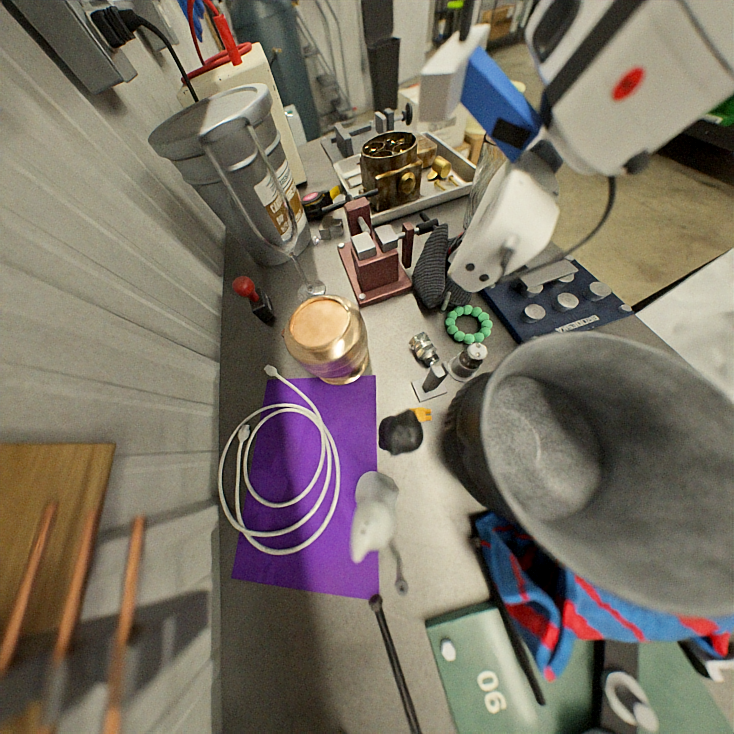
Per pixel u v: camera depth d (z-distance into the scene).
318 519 0.222
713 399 0.105
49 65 0.229
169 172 0.387
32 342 0.155
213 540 0.244
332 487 0.233
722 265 0.353
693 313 0.329
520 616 0.130
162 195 0.354
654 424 0.128
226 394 0.309
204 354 0.336
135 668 0.062
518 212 0.141
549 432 0.204
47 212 0.188
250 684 0.176
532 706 0.140
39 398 0.149
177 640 0.074
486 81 0.131
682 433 0.116
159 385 0.246
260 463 0.257
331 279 0.369
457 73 0.122
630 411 0.139
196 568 0.214
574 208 1.533
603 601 0.131
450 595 0.180
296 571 0.206
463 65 0.125
